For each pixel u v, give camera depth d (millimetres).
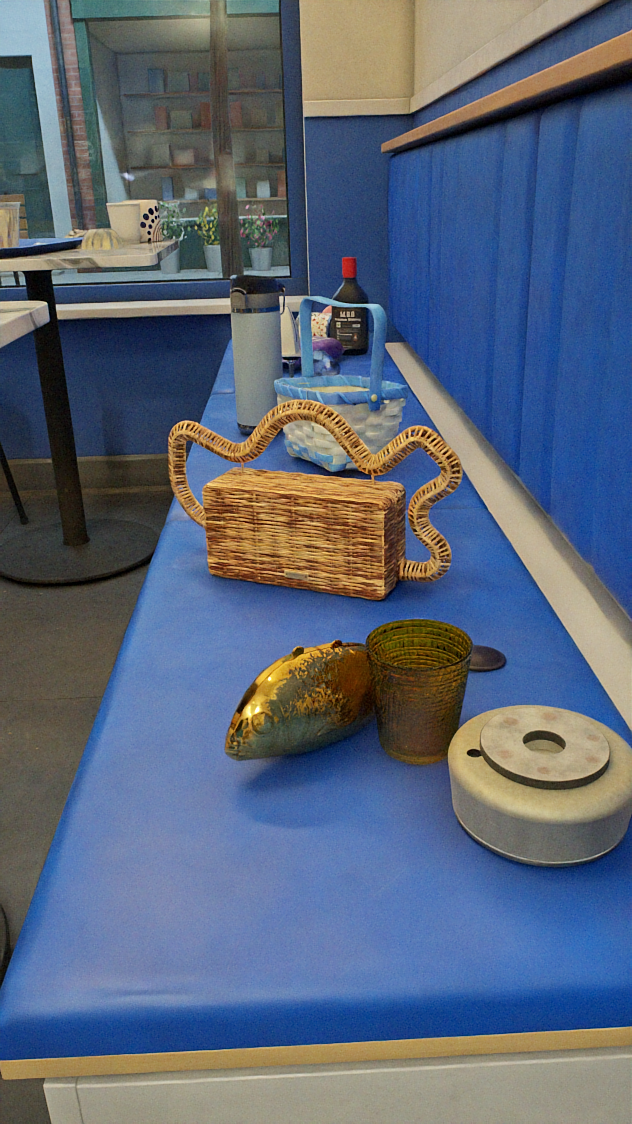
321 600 878
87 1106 477
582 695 709
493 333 1223
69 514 2195
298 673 605
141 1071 474
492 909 503
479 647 766
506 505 1237
